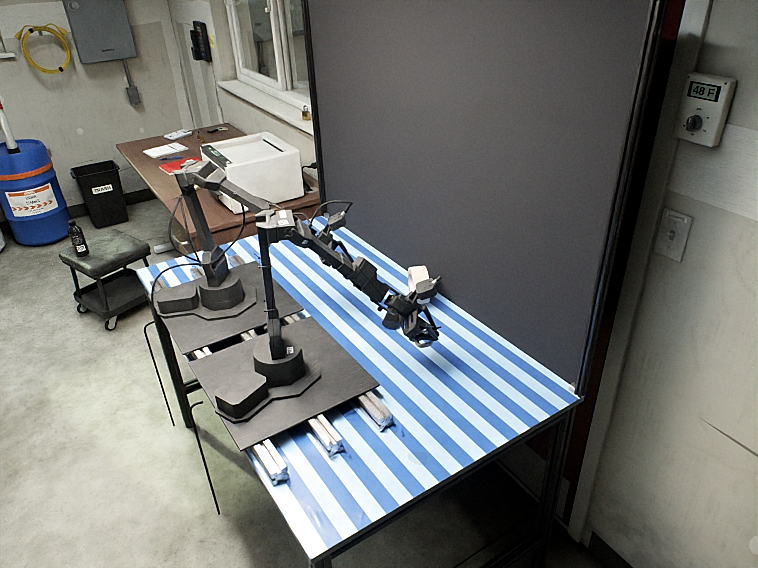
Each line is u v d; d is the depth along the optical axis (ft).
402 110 5.753
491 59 4.531
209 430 8.155
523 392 4.903
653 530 5.480
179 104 14.717
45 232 13.075
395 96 5.778
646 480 5.353
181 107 14.775
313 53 6.916
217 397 4.510
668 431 4.955
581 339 4.678
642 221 4.471
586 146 4.039
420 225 6.144
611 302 5.050
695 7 3.655
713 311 4.250
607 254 4.102
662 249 4.419
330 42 6.503
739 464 4.468
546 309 4.912
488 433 4.523
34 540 6.758
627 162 3.735
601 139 3.918
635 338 4.942
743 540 4.657
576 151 4.125
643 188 4.444
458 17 4.688
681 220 4.209
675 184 4.190
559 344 4.915
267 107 10.125
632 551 5.824
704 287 4.251
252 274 6.449
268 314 4.580
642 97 3.524
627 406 5.265
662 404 4.918
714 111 3.703
